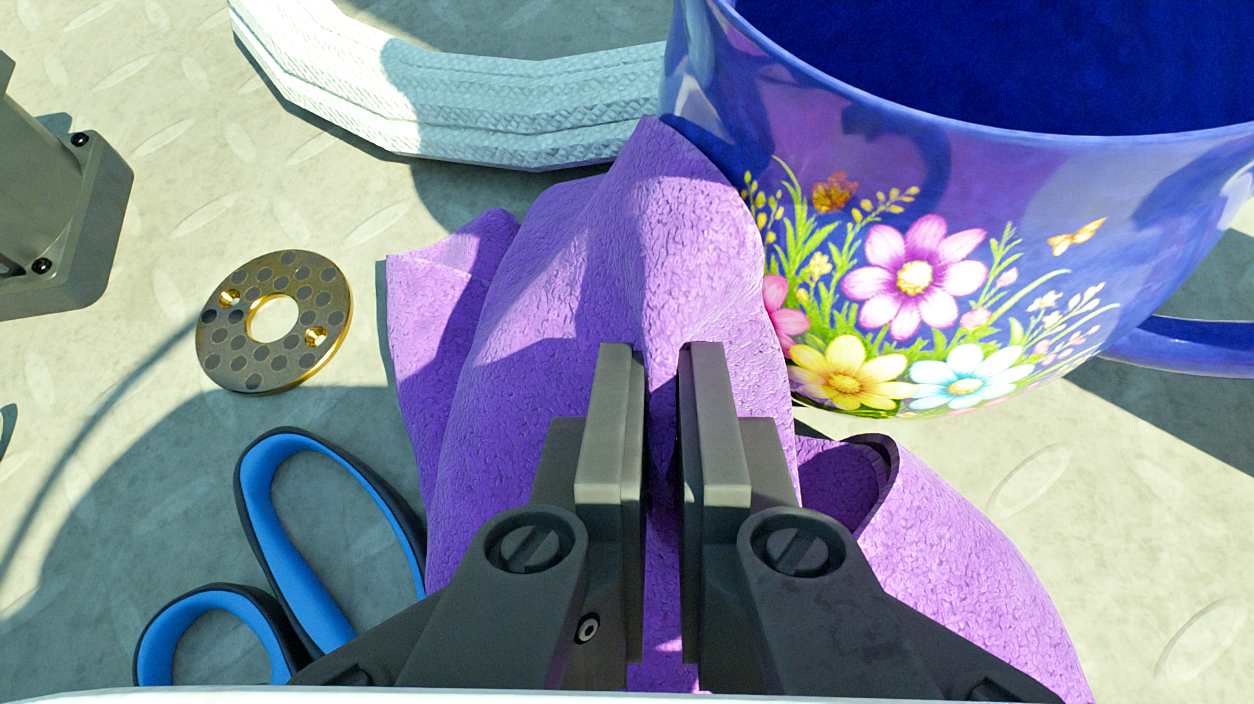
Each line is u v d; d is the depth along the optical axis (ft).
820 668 0.182
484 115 0.675
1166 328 0.466
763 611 0.200
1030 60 0.513
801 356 0.393
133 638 0.584
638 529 0.256
